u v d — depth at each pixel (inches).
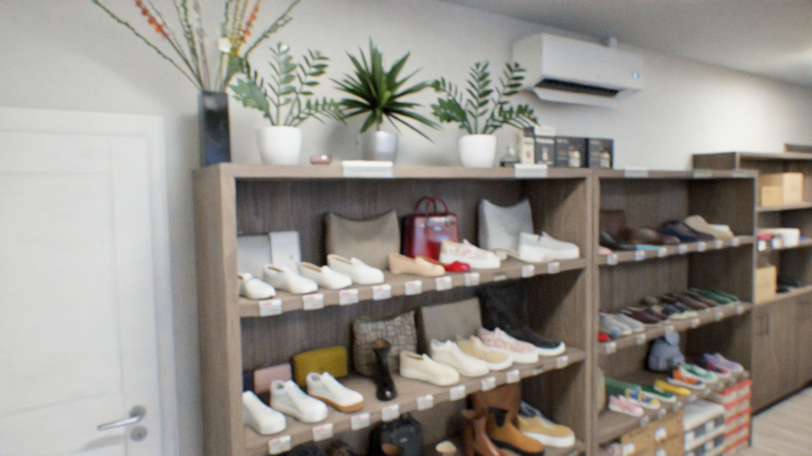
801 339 165.73
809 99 190.19
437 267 78.21
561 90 109.90
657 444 111.26
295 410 69.80
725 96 156.56
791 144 182.28
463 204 100.62
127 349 69.70
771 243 150.43
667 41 126.74
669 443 114.18
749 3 101.41
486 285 104.81
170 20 71.90
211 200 63.70
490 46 104.28
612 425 104.65
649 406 112.17
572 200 97.62
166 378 73.12
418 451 91.27
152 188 71.12
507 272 84.74
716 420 125.37
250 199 77.87
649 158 136.18
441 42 97.55
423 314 91.93
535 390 108.16
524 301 104.73
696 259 144.32
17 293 62.91
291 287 67.23
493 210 100.01
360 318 85.38
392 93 77.72
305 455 80.04
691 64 145.43
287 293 67.33
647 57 133.81
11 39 62.42
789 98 180.92
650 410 111.36
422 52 95.28
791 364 162.29
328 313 85.74
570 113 118.36
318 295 66.27
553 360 91.85
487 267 84.10
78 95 66.38
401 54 92.80
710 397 130.08
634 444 106.77
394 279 76.58
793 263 177.25
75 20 65.87
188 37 66.16
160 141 71.46
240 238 74.74
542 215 104.14
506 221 101.27
